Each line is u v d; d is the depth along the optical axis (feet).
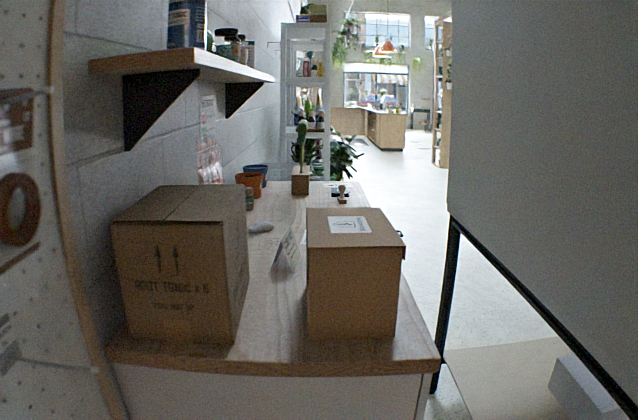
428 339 2.307
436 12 49.816
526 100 3.004
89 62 1.911
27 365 1.254
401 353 2.180
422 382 2.224
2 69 1.120
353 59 51.425
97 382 1.821
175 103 3.481
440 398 5.745
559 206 2.581
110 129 2.272
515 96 3.194
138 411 2.265
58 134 1.543
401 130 31.609
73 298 1.690
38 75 1.375
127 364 2.110
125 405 2.269
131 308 2.145
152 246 2.058
